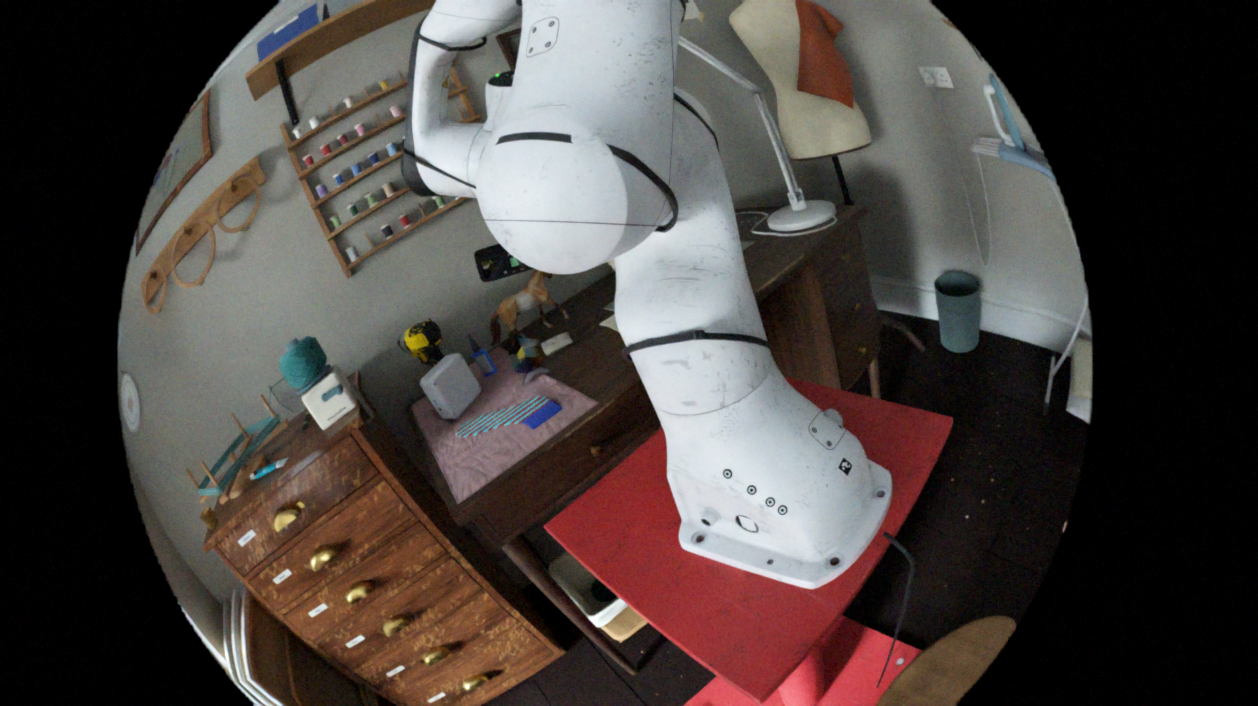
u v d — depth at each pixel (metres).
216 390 0.903
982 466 1.023
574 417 0.781
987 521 0.868
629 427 0.843
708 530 0.418
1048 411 0.944
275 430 0.815
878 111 1.375
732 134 1.570
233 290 0.892
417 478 1.097
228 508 0.694
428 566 0.897
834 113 1.215
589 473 0.820
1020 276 1.166
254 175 0.838
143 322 0.694
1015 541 0.734
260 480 0.734
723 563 0.389
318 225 0.989
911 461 0.374
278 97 0.814
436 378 0.928
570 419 0.780
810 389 0.538
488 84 0.484
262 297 0.945
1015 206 1.027
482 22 0.352
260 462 0.795
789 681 0.638
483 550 1.327
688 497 0.412
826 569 0.324
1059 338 1.028
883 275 1.865
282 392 1.018
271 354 0.986
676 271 0.336
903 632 0.787
